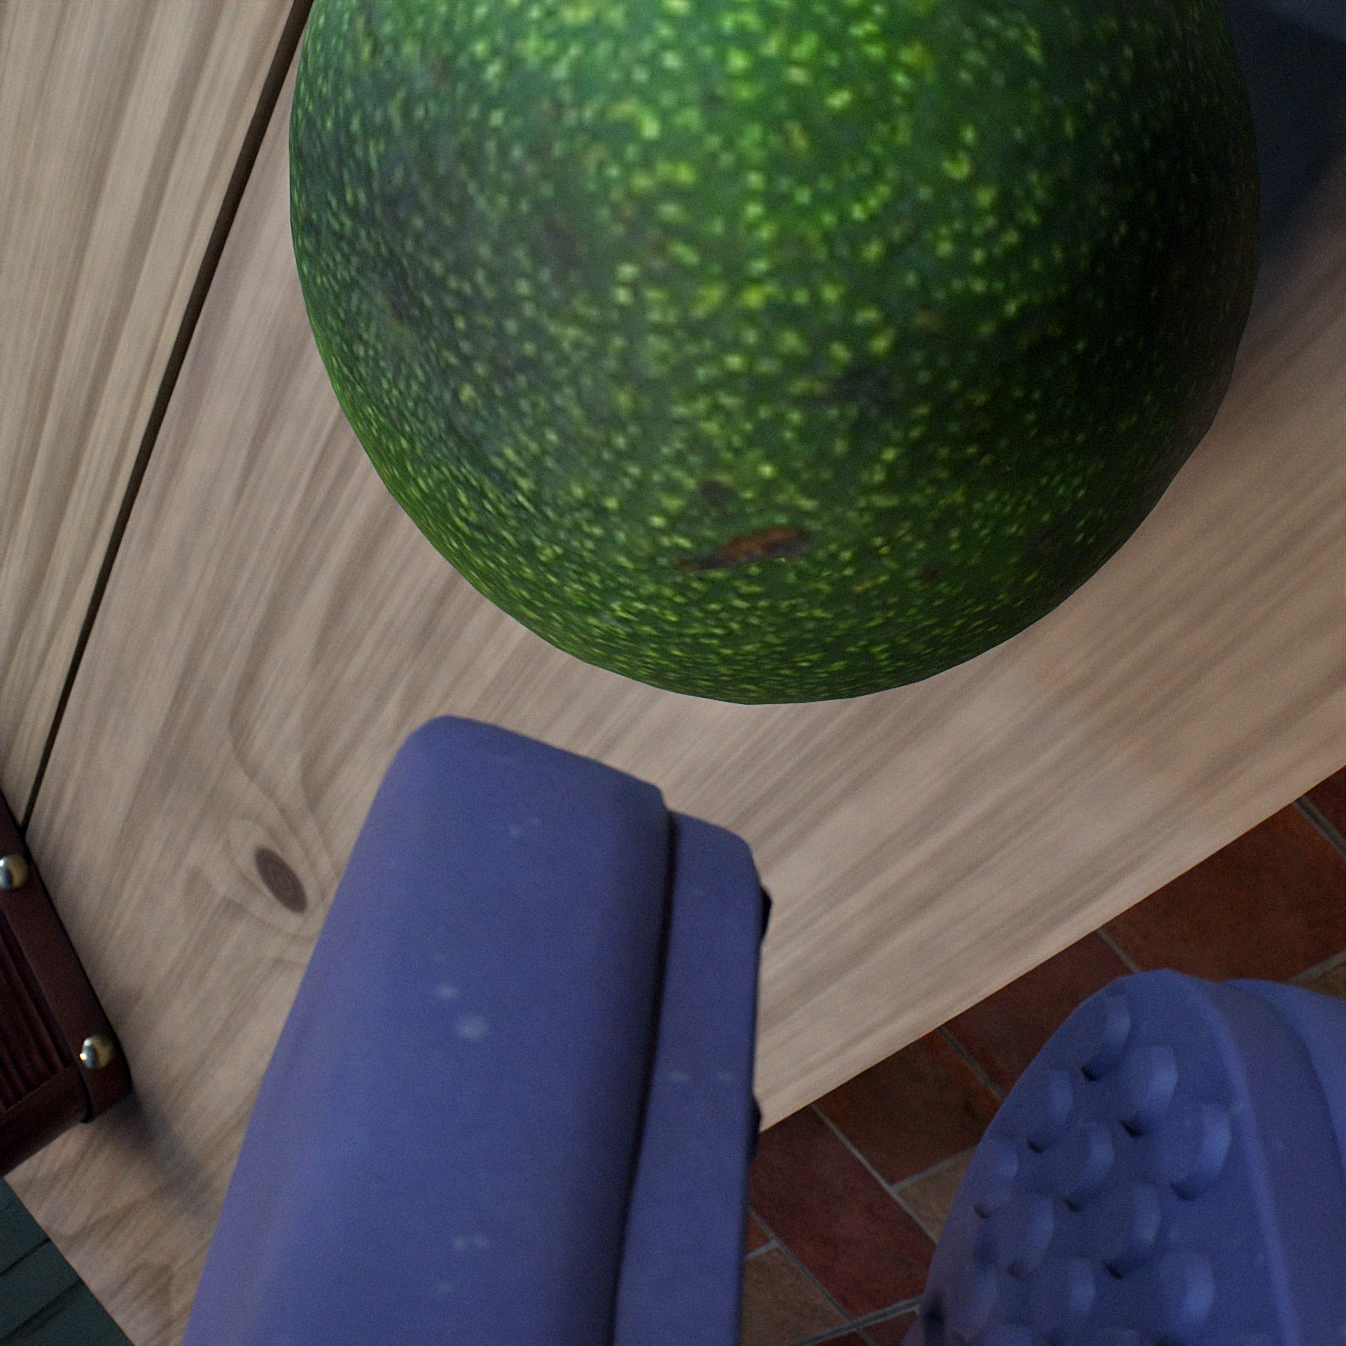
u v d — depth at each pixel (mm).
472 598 254
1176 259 104
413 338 104
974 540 104
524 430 100
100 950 417
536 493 102
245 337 267
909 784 210
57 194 289
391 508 259
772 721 222
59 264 297
